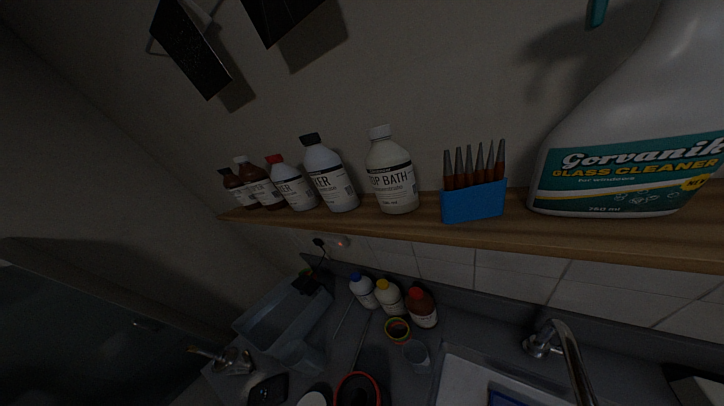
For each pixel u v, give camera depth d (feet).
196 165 2.564
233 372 1.998
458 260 1.567
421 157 1.086
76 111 2.529
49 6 1.561
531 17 0.597
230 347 2.317
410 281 2.107
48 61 2.281
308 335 2.217
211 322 3.975
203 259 3.791
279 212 1.574
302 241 2.858
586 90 0.653
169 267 3.383
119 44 1.519
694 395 1.107
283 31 0.793
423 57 0.776
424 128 0.968
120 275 2.928
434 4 0.664
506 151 0.884
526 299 1.542
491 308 1.778
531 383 1.679
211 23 1.064
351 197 1.172
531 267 1.286
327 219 1.174
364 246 2.095
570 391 1.437
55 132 2.416
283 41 0.966
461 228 0.747
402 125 1.006
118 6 1.259
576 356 0.948
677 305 1.033
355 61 0.891
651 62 0.392
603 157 0.502
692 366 1.227
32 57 2.267
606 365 1.412
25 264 1.805
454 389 1.835
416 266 1.919
